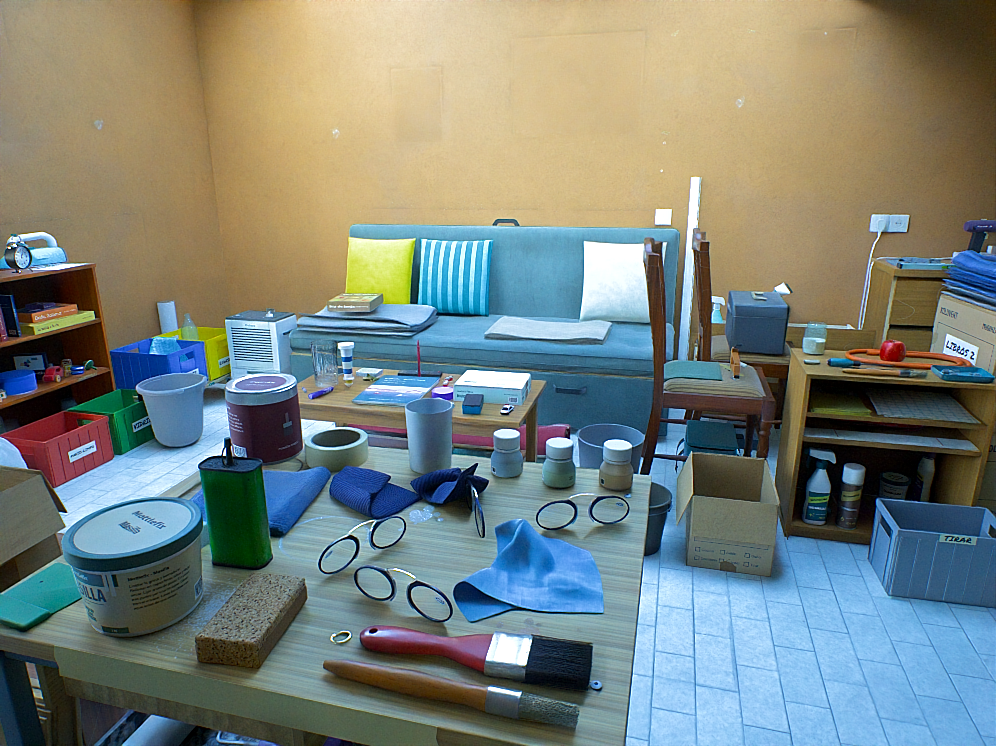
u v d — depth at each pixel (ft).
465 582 2.426
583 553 2.642
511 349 10.277
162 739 2.912
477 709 1.893
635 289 11.244
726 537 6.643
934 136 10.621
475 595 2.394
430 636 2.123
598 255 11.454
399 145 12.900
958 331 7.582
